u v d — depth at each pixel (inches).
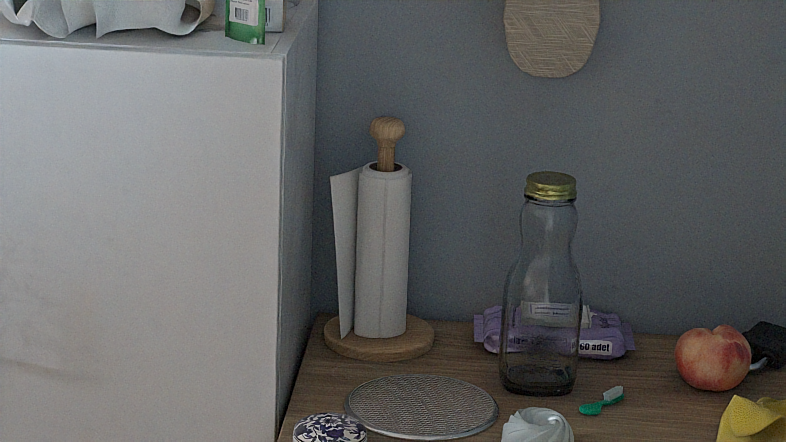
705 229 97.29
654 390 91.99
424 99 96.19
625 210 97.28
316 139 97.31
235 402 87.32
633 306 98.95
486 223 98.09
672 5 93.66
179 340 86.52
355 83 96.19
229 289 85.52
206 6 88.01
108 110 83.20
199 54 82.19
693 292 98.45
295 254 91.25
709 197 96.72
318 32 95.47
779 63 94.19
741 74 94.52
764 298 98.26
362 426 84.43
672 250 97.79
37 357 87.34
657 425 88.08
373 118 96.72
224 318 86.00
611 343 94.68
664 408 89.98
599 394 91.26
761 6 93.34
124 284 85.83
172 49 82.93
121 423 88.11
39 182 84.54
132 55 82.30
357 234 94.41
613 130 95.96
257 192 83.91
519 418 84.24
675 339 98.48
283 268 86.45
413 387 90.94
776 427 83.97
